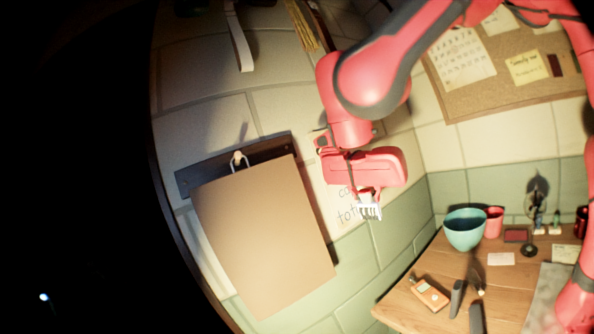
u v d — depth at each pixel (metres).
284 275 0.350
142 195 2.170
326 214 0.474
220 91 0.352
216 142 0.347
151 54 0.244
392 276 0.605
